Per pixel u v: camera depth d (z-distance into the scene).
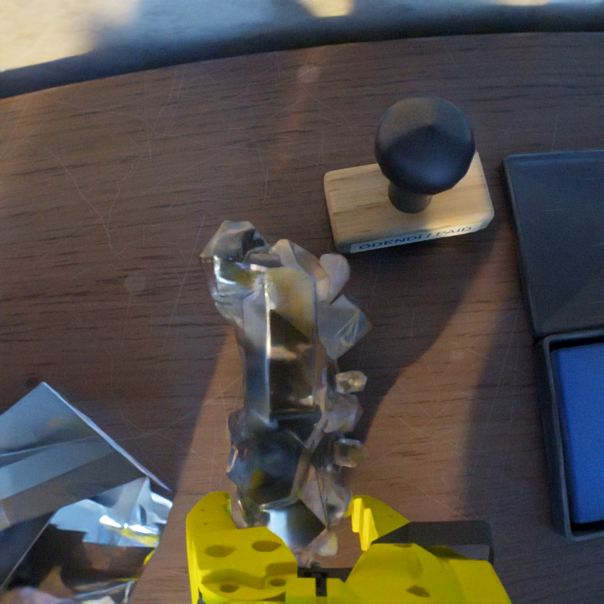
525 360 0.227
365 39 0.288
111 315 0.238
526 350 0.228
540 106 0.246
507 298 0.232
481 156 0.243
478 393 0.226
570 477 0.207
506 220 0.238
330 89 0.252
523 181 0.237
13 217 0.249
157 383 0.233
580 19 0.275
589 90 0.247
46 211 0.248
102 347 0.236
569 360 0.213
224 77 0.255
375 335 0.232
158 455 0.228
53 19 0.242
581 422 0.208
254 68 0.256
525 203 0.236
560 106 0.246
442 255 0.236
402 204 0.214
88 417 0.231
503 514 0.217
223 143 0.250
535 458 0.220
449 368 0.228
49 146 0.254
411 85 0.251
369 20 0.273
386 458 0.223
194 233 0.243
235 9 0.256
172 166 0.249
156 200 0.246
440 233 0.226
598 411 0.209
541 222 0.234
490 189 0.240
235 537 0.133
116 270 0.242
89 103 0.257
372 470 0.223
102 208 0.247
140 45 0.272
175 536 0.222
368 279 0.236
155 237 0.243
